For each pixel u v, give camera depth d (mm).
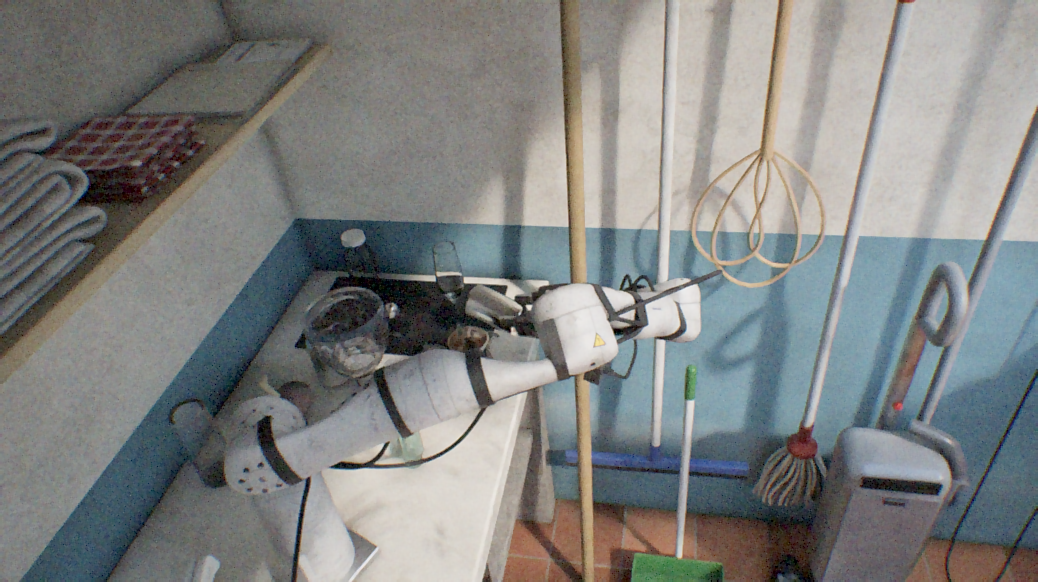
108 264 808
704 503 2038
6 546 944
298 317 1571
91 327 1066
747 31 1193
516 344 1445
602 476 2042
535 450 1872
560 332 875
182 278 1259
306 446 861
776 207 1394
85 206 824
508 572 1977
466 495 1176
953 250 1385
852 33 1167
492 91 1344
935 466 1374
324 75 1385
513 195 1485
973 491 1807
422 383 867
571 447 1983
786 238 1434
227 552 1131
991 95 1190
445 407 874
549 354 888
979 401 1616
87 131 972
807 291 1507
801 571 1910
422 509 1162
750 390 1721
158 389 1212
